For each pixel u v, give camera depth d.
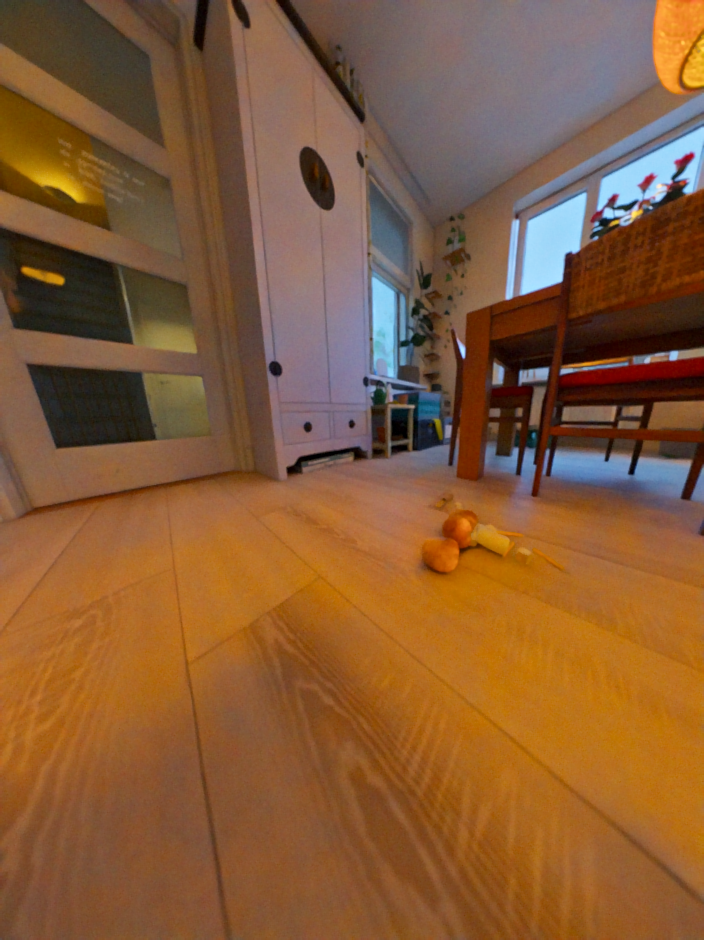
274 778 0.185
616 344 1.156
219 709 0.233
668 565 0.426
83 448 0.919
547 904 0.128
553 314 0.736
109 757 0.195
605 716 0.214
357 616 0.351
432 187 2.150
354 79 1.339
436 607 0.363
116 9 0.783
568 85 1.416
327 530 0.633
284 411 1.111
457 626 0.327
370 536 0.595
